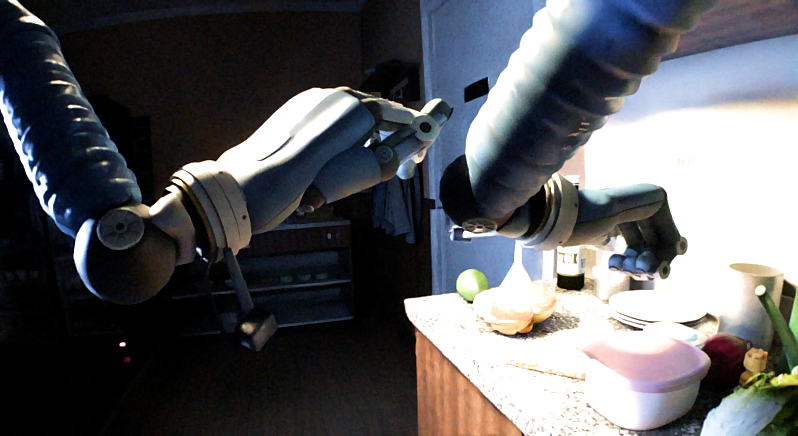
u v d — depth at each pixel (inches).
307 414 77.14
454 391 28.08
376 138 19.26
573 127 9.44
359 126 13.83
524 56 9.07
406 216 87.58
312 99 14.60
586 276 39.27
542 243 15.43
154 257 10.42
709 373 15.77
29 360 95.32
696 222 26.17
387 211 90.76
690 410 15.02
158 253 10.56
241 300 10.86
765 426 9.55
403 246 108.03
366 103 14.17
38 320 116.53
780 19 14.36
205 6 115.18
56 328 100.47
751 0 13.50
